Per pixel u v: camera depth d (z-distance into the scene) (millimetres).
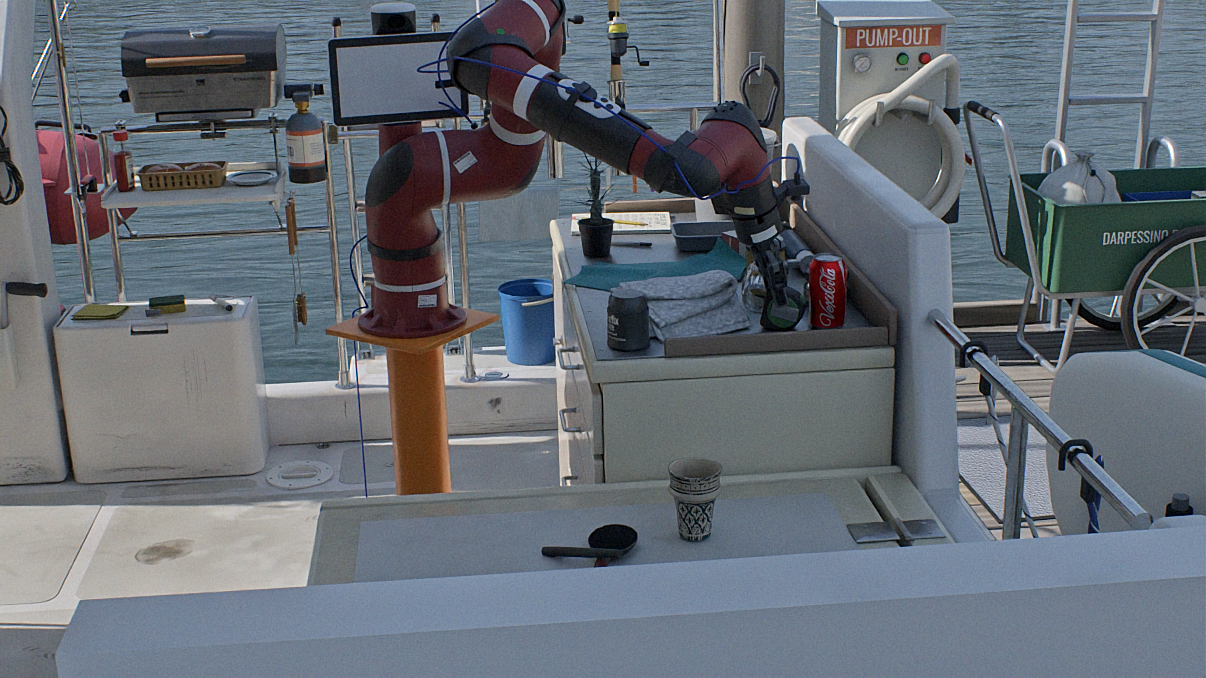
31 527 3864
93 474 4106
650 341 2491
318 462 4217
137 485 4104
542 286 4588
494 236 4265
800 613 946
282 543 3750
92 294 4214
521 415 4404
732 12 4624
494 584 981
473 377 4390
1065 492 3057
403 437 2983
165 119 3960
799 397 2458
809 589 965
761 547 2212
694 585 974
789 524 2283
